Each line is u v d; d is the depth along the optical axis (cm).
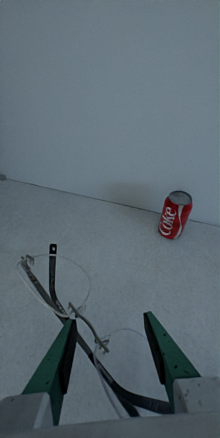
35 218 55.4
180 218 42.0
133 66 33.6
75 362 31.5
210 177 42.5
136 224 52.6
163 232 47.4
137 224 52.6
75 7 31.3
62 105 43.1
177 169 44.0
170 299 38.2
